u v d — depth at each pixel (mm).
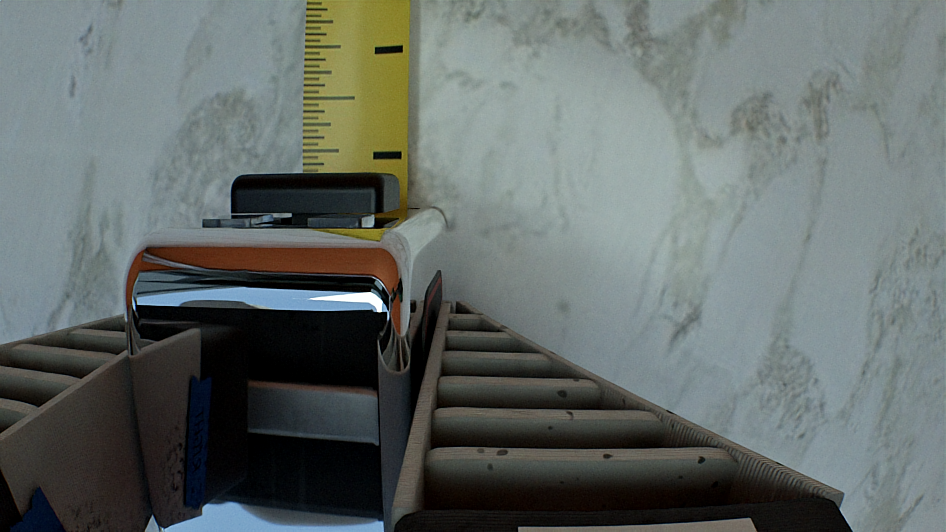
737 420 144
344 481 72
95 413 65
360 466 72
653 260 139
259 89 134
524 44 132
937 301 139
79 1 131
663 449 56
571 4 131
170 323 70
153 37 133
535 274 140
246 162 137
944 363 142
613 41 132
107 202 139
